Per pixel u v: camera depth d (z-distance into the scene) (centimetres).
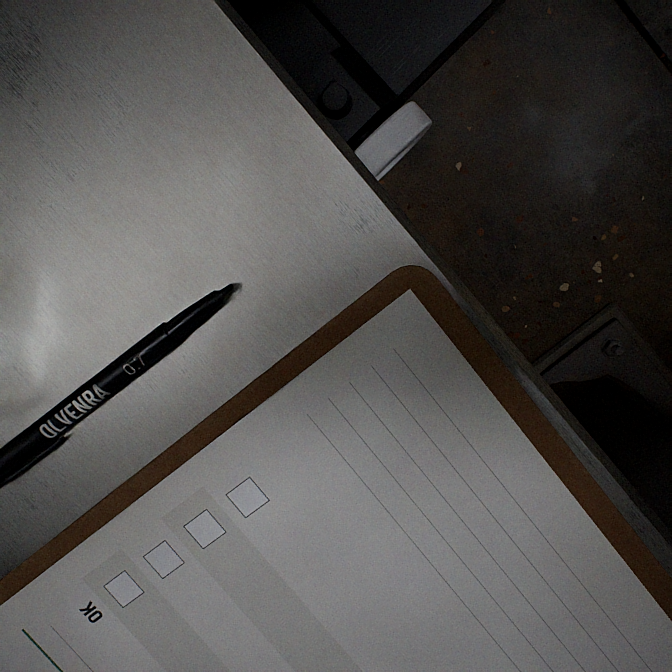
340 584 24.1
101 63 21.5
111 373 22.7
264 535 24.0
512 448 22.5
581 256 104.3
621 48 97.7
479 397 22.2
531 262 105.1
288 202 21.9
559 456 22.5
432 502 23.2
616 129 100.0
